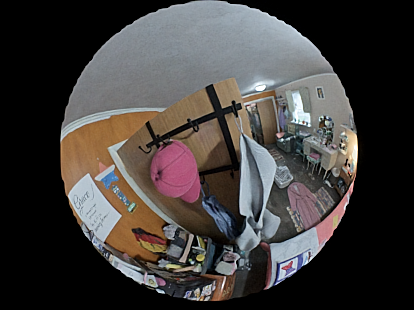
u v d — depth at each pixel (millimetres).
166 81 540
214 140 306
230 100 243
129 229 334
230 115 262
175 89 751
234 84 219
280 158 2414
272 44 247
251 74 894
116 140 473
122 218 334
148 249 337
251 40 253
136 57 183
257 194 329
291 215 937
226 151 316
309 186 1117
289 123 2316
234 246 691
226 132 285
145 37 103
